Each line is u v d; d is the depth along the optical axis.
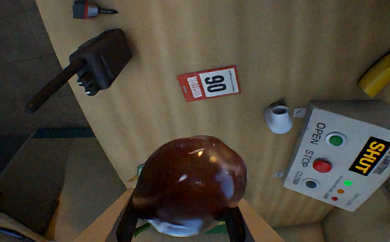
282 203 0.652
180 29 0.296
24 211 0.920
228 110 0.396
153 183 0.064
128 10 0.276
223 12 0.277
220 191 0.061
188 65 0.337
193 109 0.397
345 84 0.345
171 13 0.280
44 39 1.015
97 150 1.268
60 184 1.065
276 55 0.318
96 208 0.942
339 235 0.637
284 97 0.372
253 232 0.062
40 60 1.104
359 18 0.263
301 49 0.308
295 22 0.279
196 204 0.061
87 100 0.388
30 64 1.119
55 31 0.294
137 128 0.434
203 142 0.066
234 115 0.404
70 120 1.426
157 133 0.442
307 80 0.345
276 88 0.360
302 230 0.782
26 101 1.314
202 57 0.326
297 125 0.417
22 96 1.285
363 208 0.530
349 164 0.377
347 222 0.603
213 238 0.800
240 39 0.303
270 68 0.334
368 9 0.251
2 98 1.297
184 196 0.061
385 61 0.287
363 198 0.400
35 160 1.223
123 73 0.348
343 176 0.402
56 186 1.054
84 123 1.441
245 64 0.332
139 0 0.266
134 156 0.497
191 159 0.062
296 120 0.408
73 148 1.296
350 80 0.339
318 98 0.370
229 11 0.275
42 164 1.192
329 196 0.458
